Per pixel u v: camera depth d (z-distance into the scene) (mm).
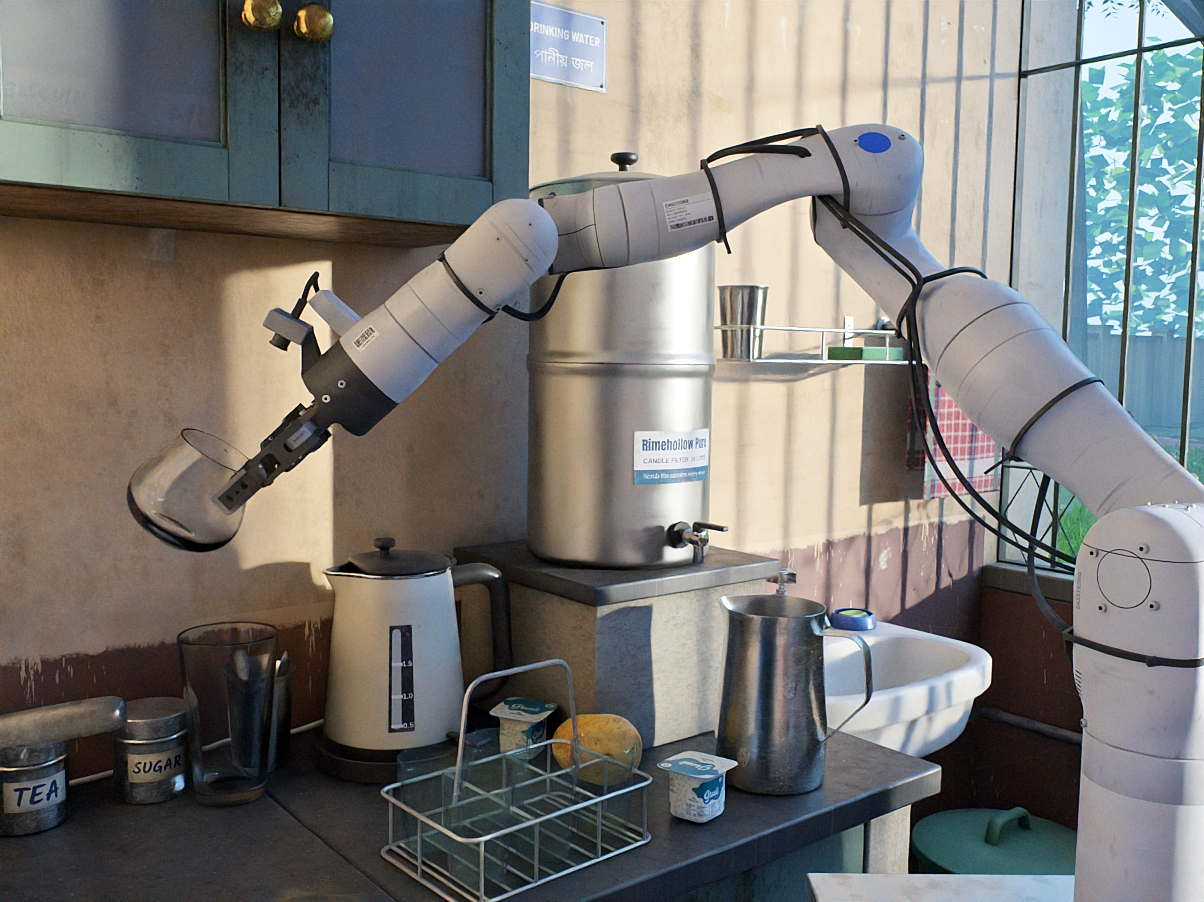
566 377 1257
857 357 1704
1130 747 723
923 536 2045
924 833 1957
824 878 906
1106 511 811
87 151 877
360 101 1027
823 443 1847
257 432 1238
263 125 964
